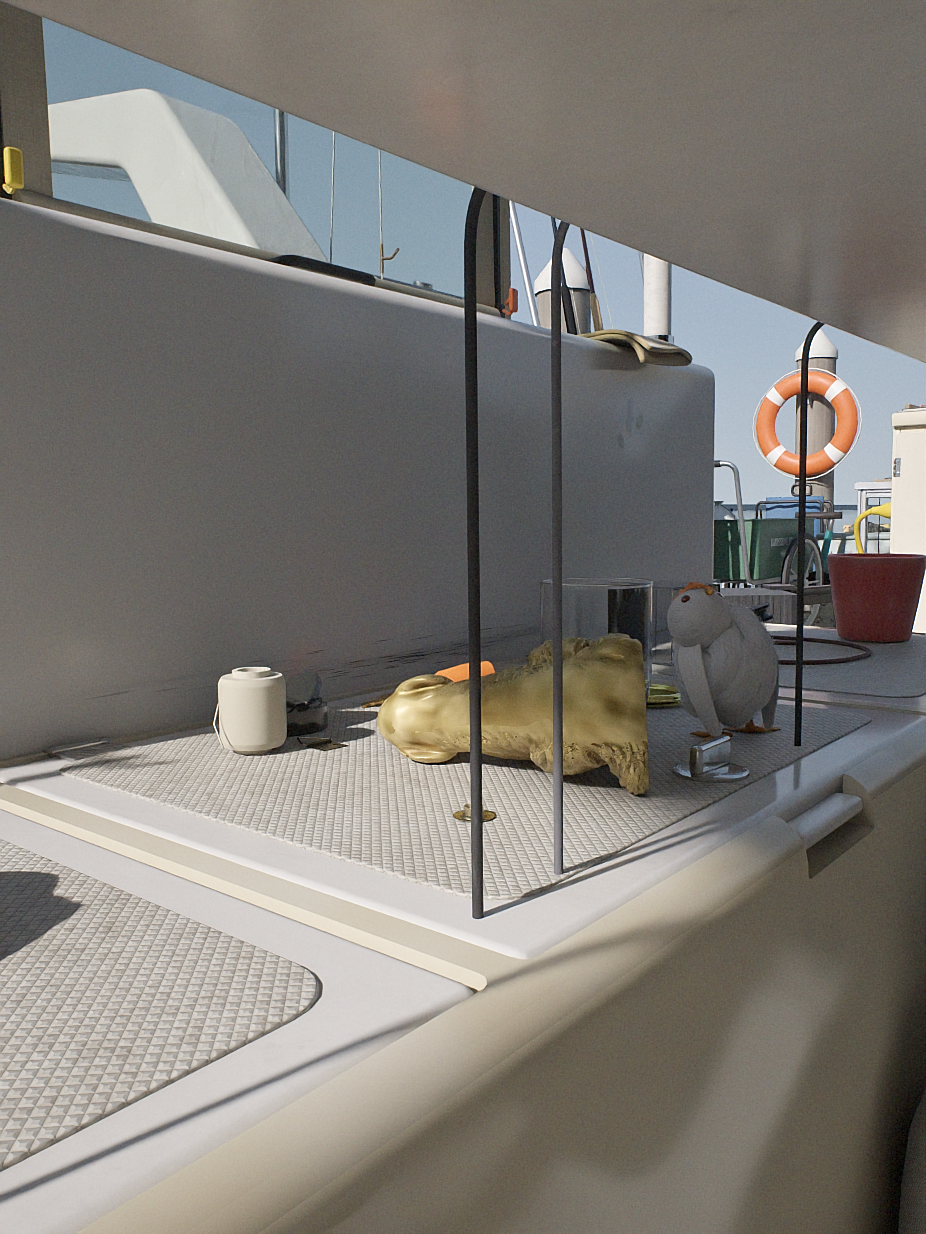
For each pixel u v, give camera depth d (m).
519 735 0.529
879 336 0.527
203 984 0.314
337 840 0.453
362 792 0.531
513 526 1.015
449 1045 0.285
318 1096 0.255
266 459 0.766
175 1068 0.266
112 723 0.676
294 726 0.670
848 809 0.531
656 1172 0.369
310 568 0.806
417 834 0.460
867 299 0.435
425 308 0.899
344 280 0.834
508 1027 0.301
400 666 0.894
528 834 0.457
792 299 0.433
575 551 1.106
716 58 0.203
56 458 0.636
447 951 0.337
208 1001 0.303
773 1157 0.460
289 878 0.413
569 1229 0.324
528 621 1.043
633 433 1.190
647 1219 0.366
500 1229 0.294
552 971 0.328
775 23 0.189
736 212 0.307
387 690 0.855
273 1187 0.231
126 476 0.675
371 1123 0.256
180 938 0.349
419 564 0.907
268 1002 0.301
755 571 4.535
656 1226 0.372
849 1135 0.546
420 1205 0.265
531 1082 0.302
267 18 0.184
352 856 0.431
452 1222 0.276
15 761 0.617
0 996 0.308
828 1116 0.517
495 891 0.388
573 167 0.265
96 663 0.664
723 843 0.453
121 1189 0.222
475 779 0.361
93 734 0.665
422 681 0.587
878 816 0.558
